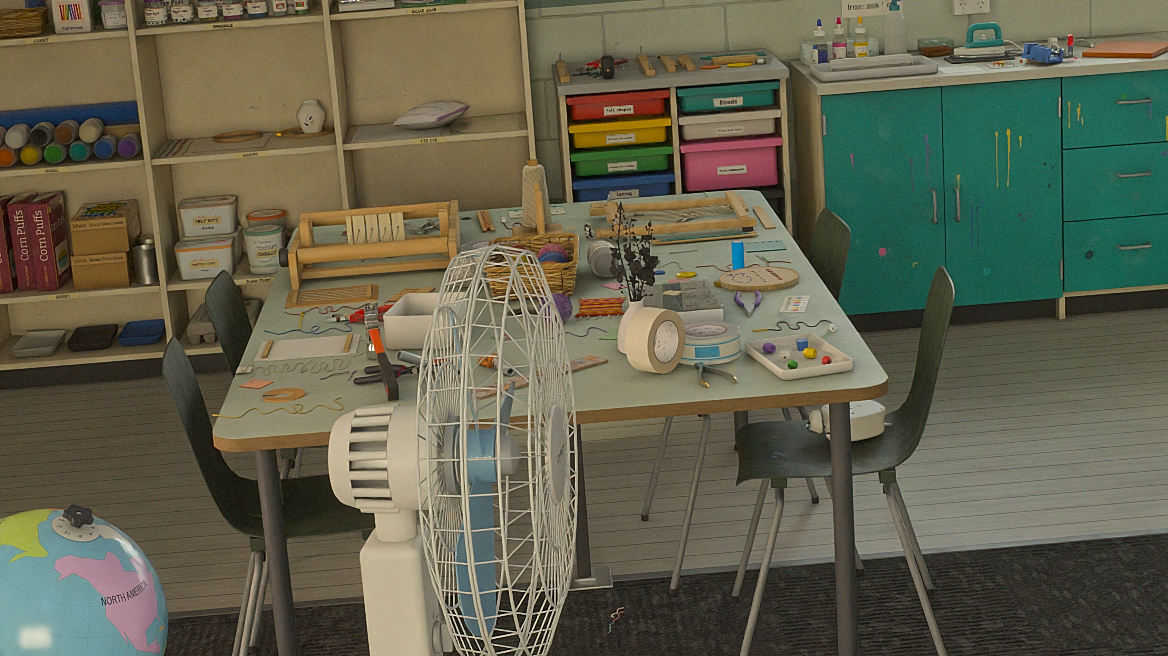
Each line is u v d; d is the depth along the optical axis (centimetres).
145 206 670.0
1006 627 420.2
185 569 484.8
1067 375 584.2
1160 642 407.9
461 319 411.8
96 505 534.0
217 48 658.2
